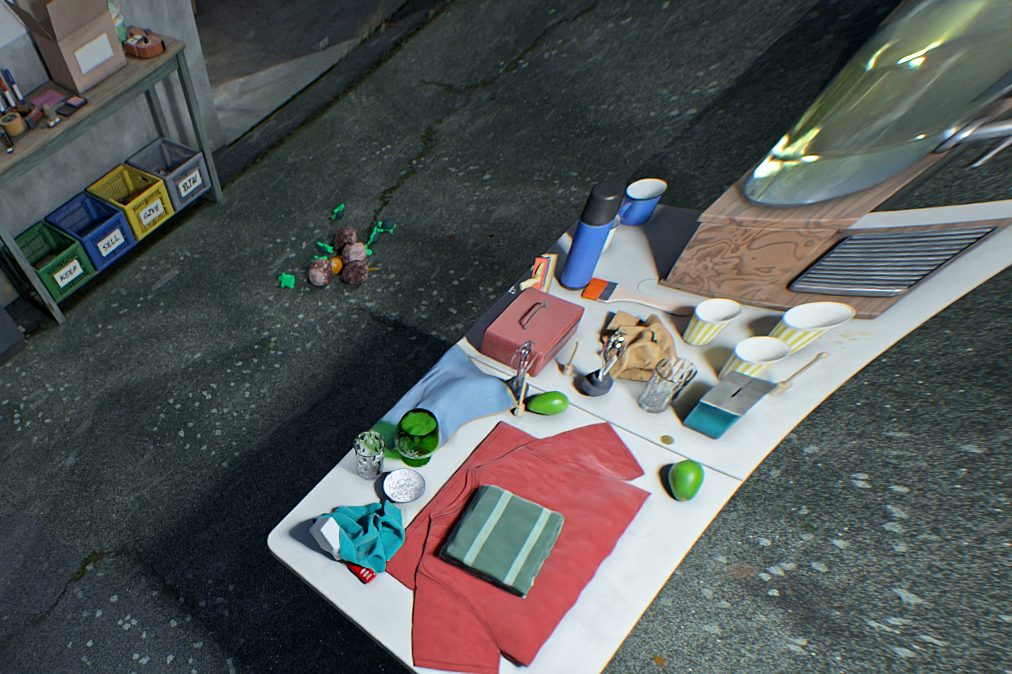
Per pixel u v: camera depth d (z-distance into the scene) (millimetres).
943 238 1335
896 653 1620
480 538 1154
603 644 1054
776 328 1266
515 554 1128
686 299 1426
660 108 2958
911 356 2030
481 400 1352
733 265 1341
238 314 2840
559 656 1058
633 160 2821
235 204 3346
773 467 1903
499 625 1090
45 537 2354
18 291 3277
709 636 1678
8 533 2404
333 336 2627
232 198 3384
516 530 1152
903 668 1604
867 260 1345
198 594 2076
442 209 2940
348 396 2422
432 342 2484
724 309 1311
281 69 4115
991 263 1321
